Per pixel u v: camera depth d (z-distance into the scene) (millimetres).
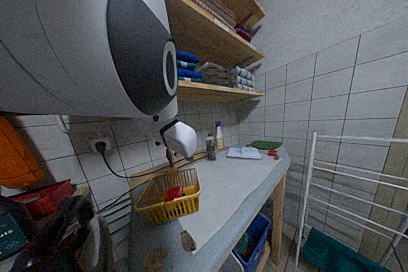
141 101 73
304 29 633
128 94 65
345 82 555
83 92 60
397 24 426
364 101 521
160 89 80
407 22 411
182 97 585
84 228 212
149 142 634
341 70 557
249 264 489
